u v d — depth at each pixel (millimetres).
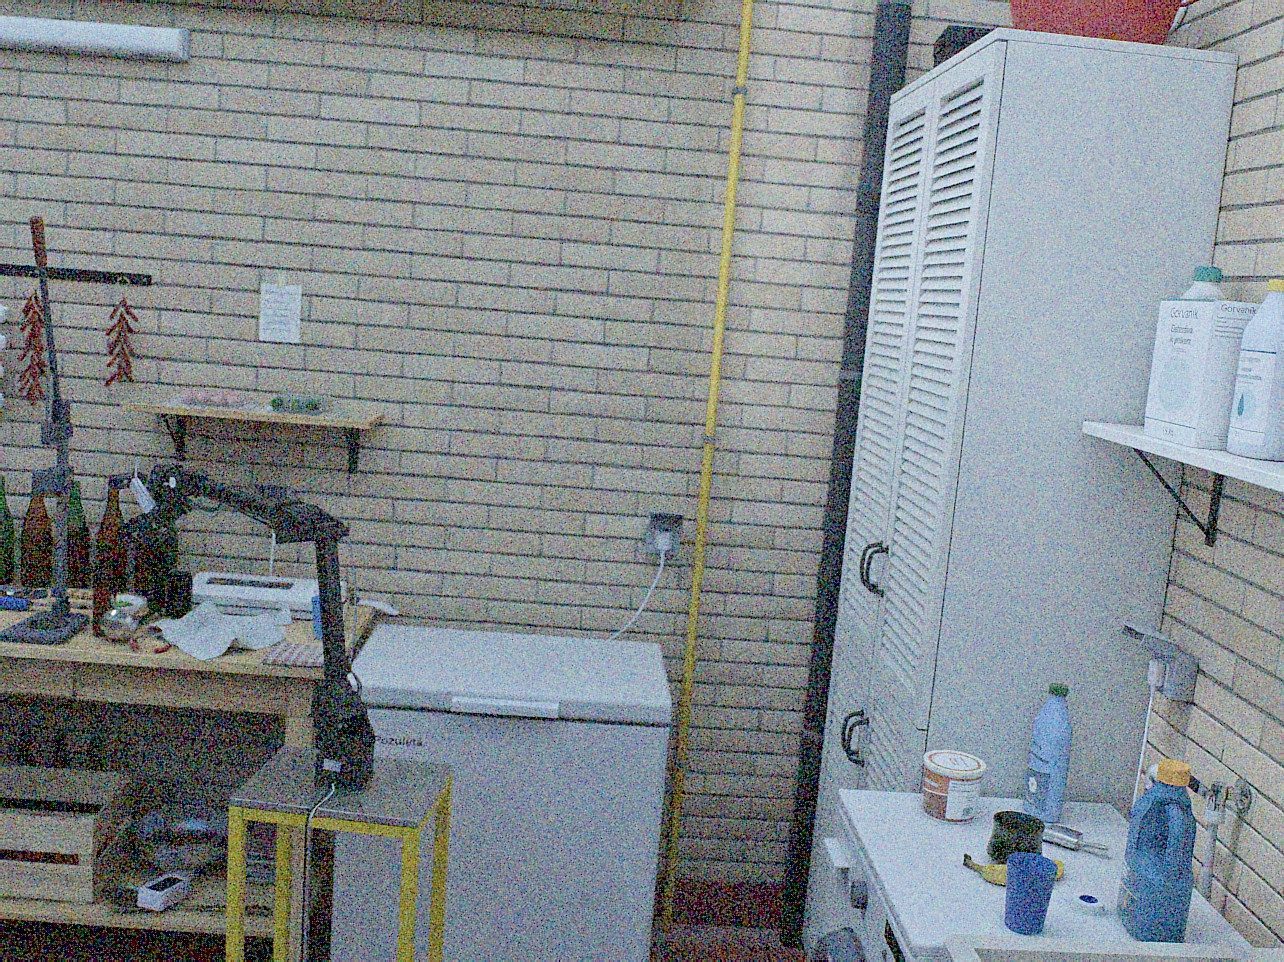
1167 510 2427
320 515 2642
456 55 3232
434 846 2734
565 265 3328
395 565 3426
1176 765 1930
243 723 3471
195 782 3490
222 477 3368
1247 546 2167
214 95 3222
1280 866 1987
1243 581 2180
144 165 3240
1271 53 2193
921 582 2548
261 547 3399
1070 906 2026
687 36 3250
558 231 3310
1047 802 2357
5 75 3189
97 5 3175
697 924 3609
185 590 3094
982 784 2494
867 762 2863
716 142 3294
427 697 2870
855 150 3311
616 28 3239
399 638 3224
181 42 3155
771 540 3458
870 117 3209
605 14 3238
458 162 3273
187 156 3240
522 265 3318
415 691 2867
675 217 3317
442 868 2740
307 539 2566
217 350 3317
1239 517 2201
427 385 3356
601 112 3269
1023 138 2310
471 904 2954
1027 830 2186
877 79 3187
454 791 2910
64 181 3235
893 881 2070
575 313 3343
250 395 3339
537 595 3455
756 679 3514
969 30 2813
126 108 3215
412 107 3247
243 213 3268
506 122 3263
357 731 2601
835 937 2238
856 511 3198
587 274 3329
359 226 3286
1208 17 2441
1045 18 2340
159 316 3300
